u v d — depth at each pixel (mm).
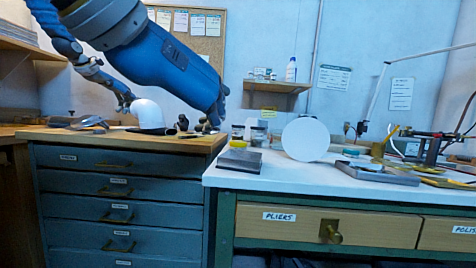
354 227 287
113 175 497
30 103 883
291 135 415
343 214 284
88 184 499
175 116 926
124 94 709
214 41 850
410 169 362
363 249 303
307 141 397
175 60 202
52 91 909
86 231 525
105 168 490
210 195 514
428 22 835
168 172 490
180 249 532
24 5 818
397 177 283
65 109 924
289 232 290
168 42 196
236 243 304
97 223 530
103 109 923
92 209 512
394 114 913
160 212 511
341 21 839
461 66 803
